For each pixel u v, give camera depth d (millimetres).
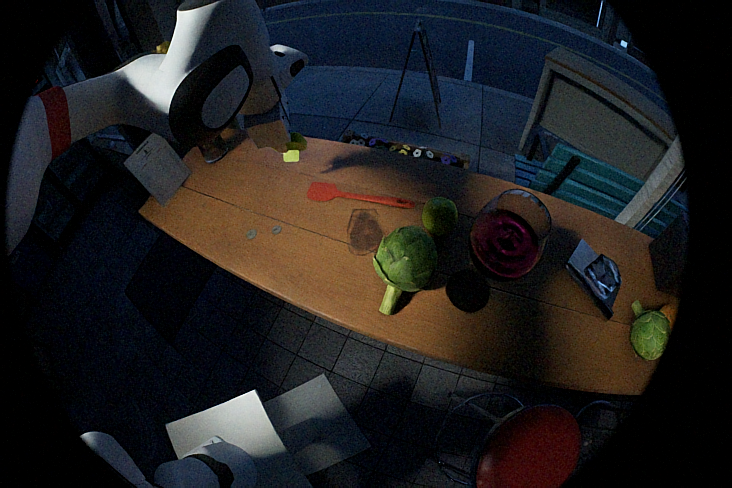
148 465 757
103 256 1807
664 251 277
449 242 460
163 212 620
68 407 872
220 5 156
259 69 256
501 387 951
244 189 616
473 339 352
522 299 371
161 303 1454
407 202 520
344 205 542
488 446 414
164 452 840
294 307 1372
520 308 363
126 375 1135
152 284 1552
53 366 1083
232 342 1277
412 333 376
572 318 325
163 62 168
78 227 2192
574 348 294
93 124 166
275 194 589
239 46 202
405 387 1052
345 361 1170
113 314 1426
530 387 906
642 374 203
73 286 1635
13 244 62
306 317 1331
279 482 361
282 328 1307
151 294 1503
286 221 538
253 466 381
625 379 217
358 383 1097
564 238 418
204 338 1299
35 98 80
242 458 381
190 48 166
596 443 554
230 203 596
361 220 515
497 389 950
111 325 1368
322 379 1114
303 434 788
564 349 299
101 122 176
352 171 598
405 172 576
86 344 1260
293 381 1130
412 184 553
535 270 395
